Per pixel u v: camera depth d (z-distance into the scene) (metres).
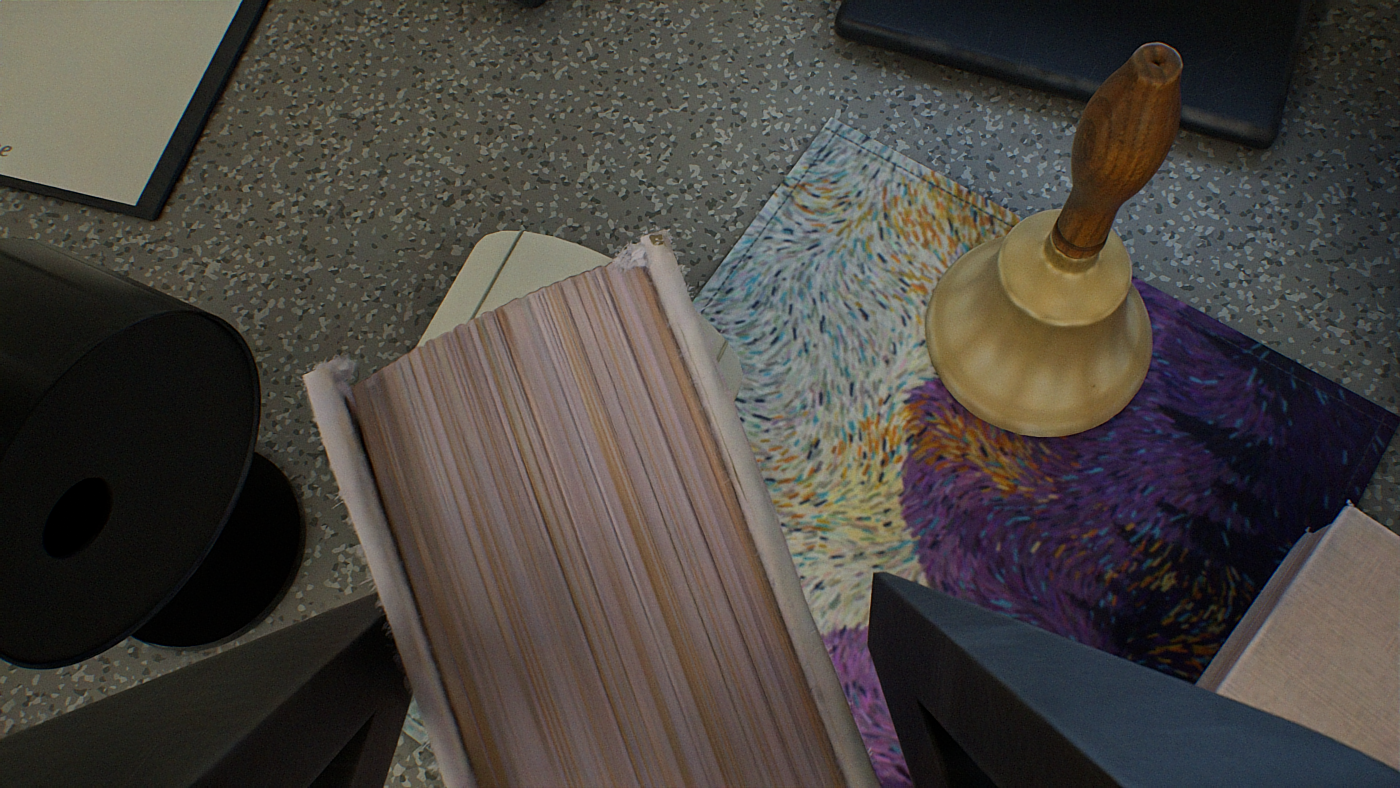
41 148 0.523
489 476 0.130
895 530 0.439
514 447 0.131
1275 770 0.085
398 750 0.422
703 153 0.507
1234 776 0.085
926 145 0.502
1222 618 0.420
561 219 0.499
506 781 0.124
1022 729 0.101
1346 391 0.448
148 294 0.352
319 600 0.444
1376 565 0.381
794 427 0.456
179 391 0.364
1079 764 0.090
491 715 0.125
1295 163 0.489
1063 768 0.093
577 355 0.133
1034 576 0.429
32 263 0.346
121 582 0.373
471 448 0.131
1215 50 0.492
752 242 0.486
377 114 0.523
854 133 0.503
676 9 0.535
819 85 0.516
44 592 0.342
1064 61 0.494
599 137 0.512
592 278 0.134
